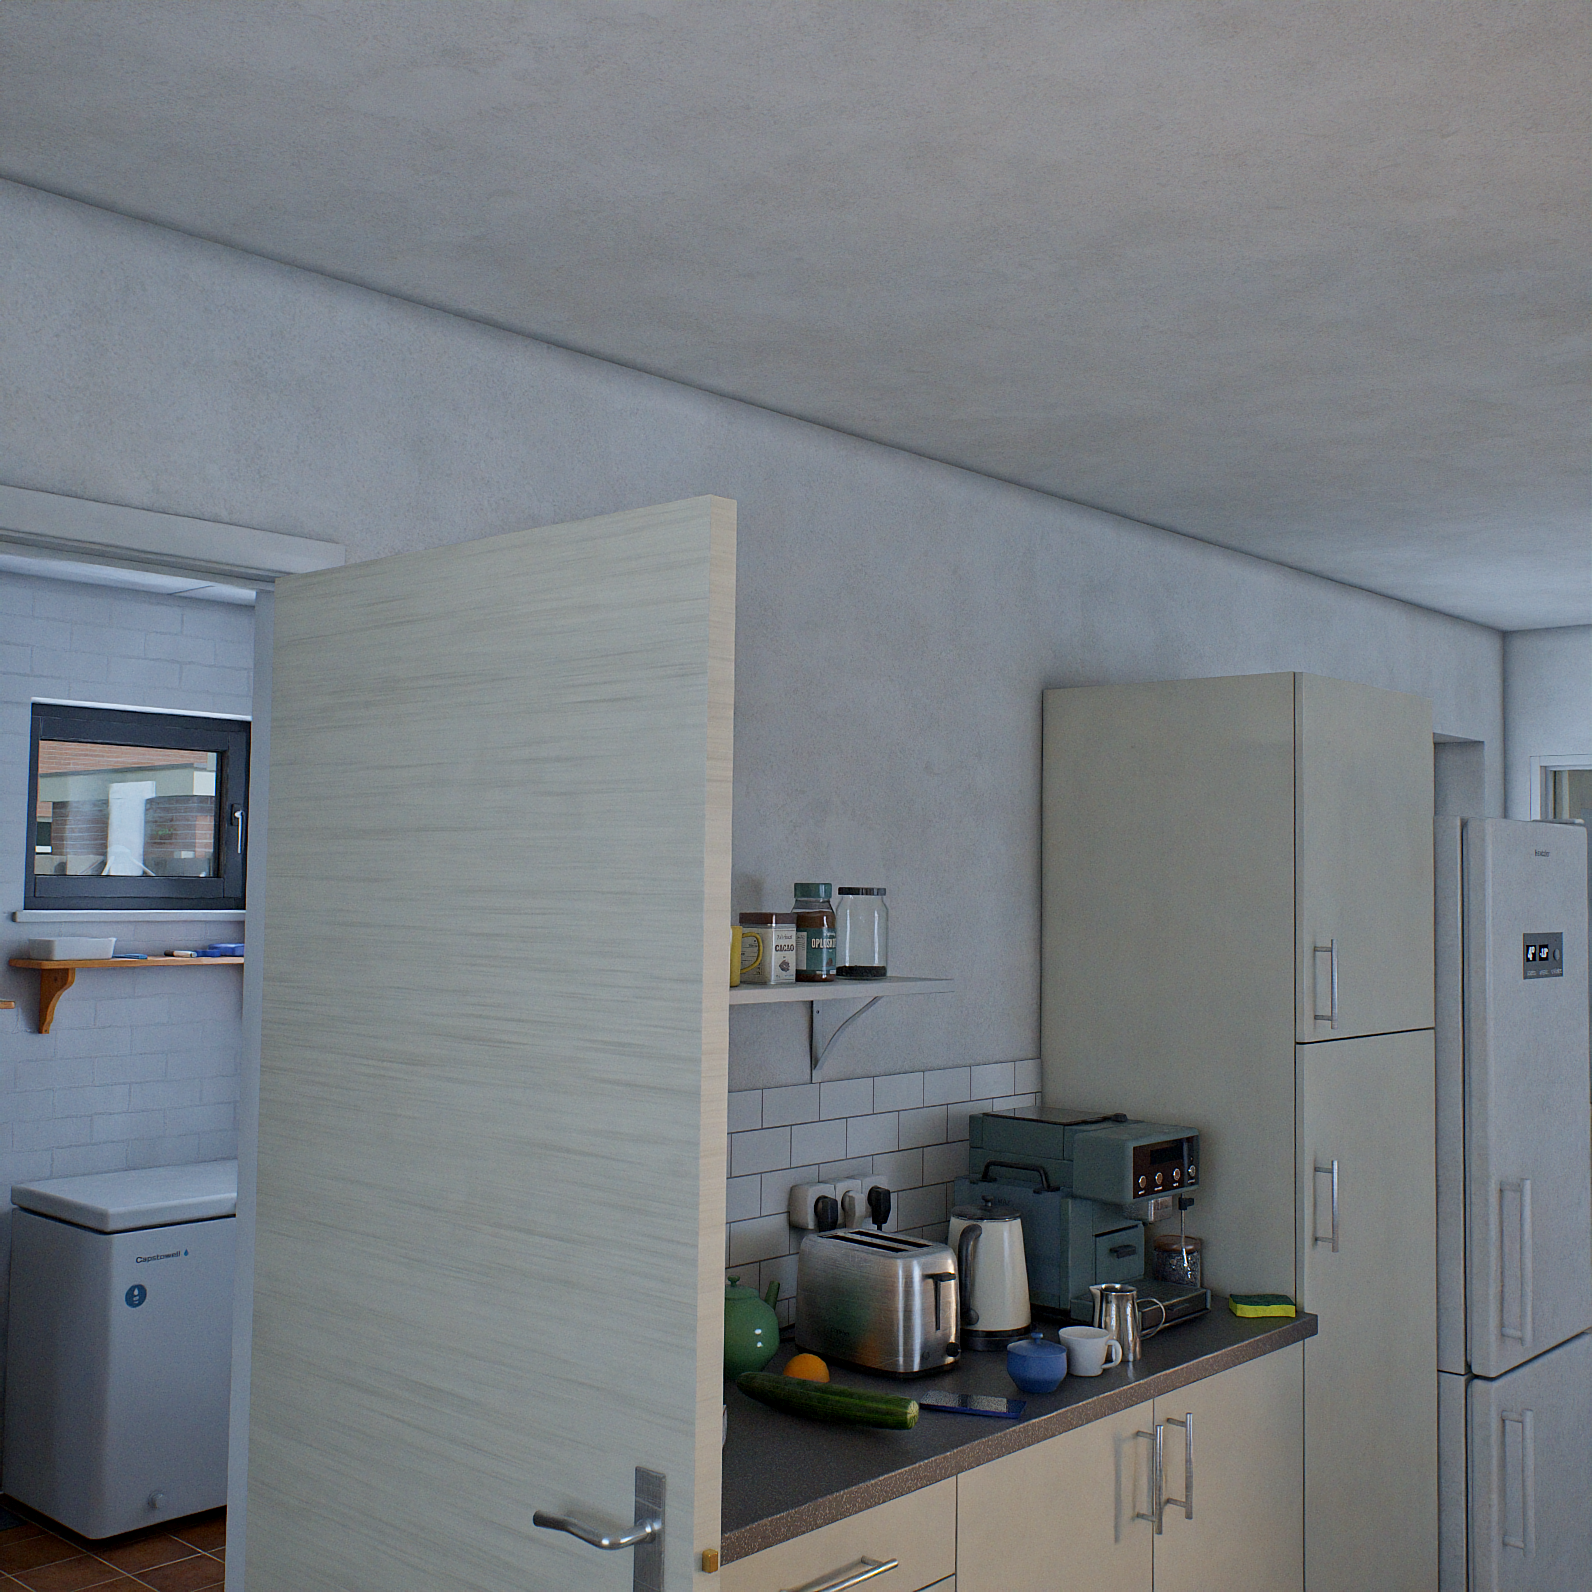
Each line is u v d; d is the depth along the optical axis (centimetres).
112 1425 444.3
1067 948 368.1
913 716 343.1
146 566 231.9
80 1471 446.0
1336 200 216.1
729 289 251.4
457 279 248.8
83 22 175.4
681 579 187.0
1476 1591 367.7
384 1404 214.4
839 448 329.0
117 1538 453.2
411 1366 211.2
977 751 358.1
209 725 558.0
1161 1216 319.9
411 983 215.1
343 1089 223.5
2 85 189.6
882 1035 333.5
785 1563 224.0
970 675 357.1
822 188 214.6
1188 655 421.3
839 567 328.1
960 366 287.0
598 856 193.6
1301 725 335.8
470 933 207.9
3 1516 466.5
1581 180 209.0
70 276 220.9
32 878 512.9
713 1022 182.9
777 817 313.7
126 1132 515.8
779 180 212.3
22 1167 493.2
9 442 214.6
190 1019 531.6
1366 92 186.8
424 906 214.1
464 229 229.7
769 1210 308.4
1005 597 366.8
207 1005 535.8
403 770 218.4
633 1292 186.4
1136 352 278.3
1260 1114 337.2
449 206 221.9
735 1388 273.3
